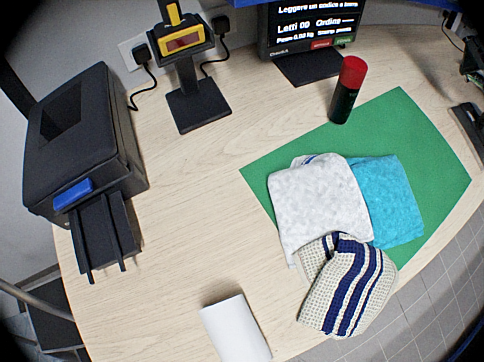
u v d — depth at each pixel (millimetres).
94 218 366
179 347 337
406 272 369
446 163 446
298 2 380
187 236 408
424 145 464
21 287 1150
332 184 359
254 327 307
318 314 339
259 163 451
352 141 466
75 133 315
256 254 395
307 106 502
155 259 393
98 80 357
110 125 322
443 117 501
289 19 414
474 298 1056
